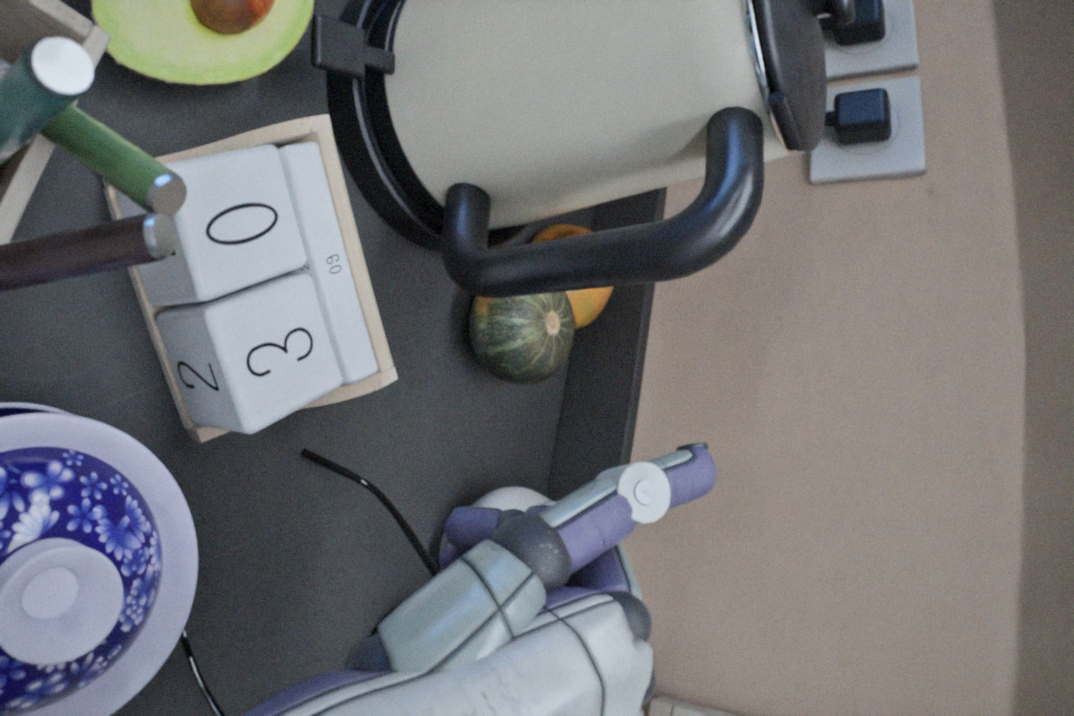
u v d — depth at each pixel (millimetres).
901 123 428
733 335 463
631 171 300
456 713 126
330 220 254
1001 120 397
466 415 413
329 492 323
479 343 379
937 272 396
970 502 347
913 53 437
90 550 155
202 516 264
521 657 137
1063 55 385
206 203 211
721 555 419
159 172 141
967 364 370
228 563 273
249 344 227
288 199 240
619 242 252
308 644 308
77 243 136
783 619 385
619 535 169
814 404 417
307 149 243
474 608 141
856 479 388
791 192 471
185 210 205
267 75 288
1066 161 367
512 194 328
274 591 293
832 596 374
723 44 238
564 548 159
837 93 463
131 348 239
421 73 298
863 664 351
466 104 293
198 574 261
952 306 385
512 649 139
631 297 499
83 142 144
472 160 312
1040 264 361
